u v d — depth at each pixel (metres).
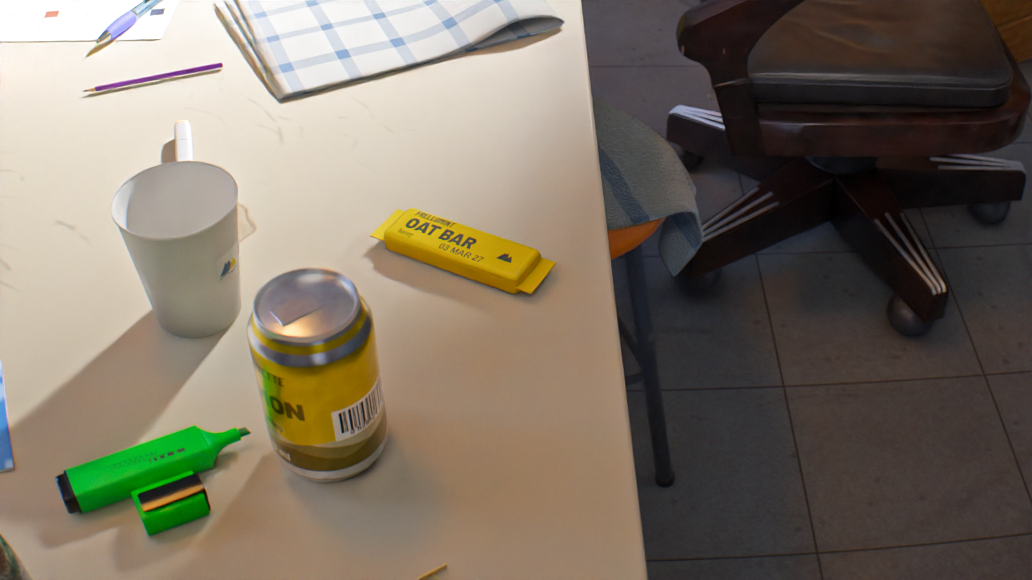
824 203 1.914
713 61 1.548
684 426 1.630
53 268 0.794
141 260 0.706
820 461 1.568
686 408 1.660
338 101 0.993
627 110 2.343
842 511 1.490
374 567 0.592
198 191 0.764
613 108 1.503
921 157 1.962
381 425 0.644
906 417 1.636
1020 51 2.492
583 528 0.619
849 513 1.486
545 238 0.840
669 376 1.717
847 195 1.872
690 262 1.807
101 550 0.588
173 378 0.709
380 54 1.050
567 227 0.852
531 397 0.706
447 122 0.968
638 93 2.397
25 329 0.738
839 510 1.492
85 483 0.609
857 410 1.651
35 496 0.616
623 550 0.606
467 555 0.602
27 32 1.085
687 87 2.418
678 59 2.514
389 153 0.929
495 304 0.779
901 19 1.765
